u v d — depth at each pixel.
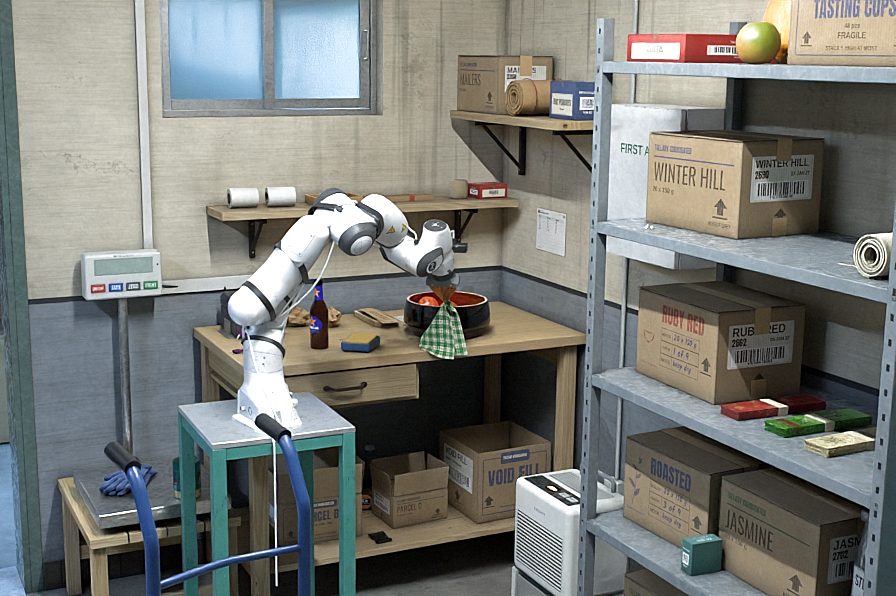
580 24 4.174
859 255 2.512
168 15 4.181
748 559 3.044
